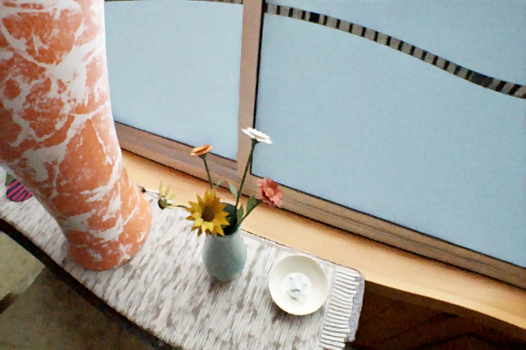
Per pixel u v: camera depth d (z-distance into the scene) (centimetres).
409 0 29.4
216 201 25.8
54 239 50.9
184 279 50.1
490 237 49.8
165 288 48.3
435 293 54.0
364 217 61.8
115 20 53.1
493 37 27.8
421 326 71.5
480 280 56.0
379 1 31.3
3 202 55.5
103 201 41.2
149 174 73.6
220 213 26.1
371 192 56.5
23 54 19.1
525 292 54.2
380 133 46.3
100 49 29.5
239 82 54.8
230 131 65.1
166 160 74.8
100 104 33.4
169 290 48.2
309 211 66.6
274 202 31.8
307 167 58.9
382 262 60.2
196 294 48.3
